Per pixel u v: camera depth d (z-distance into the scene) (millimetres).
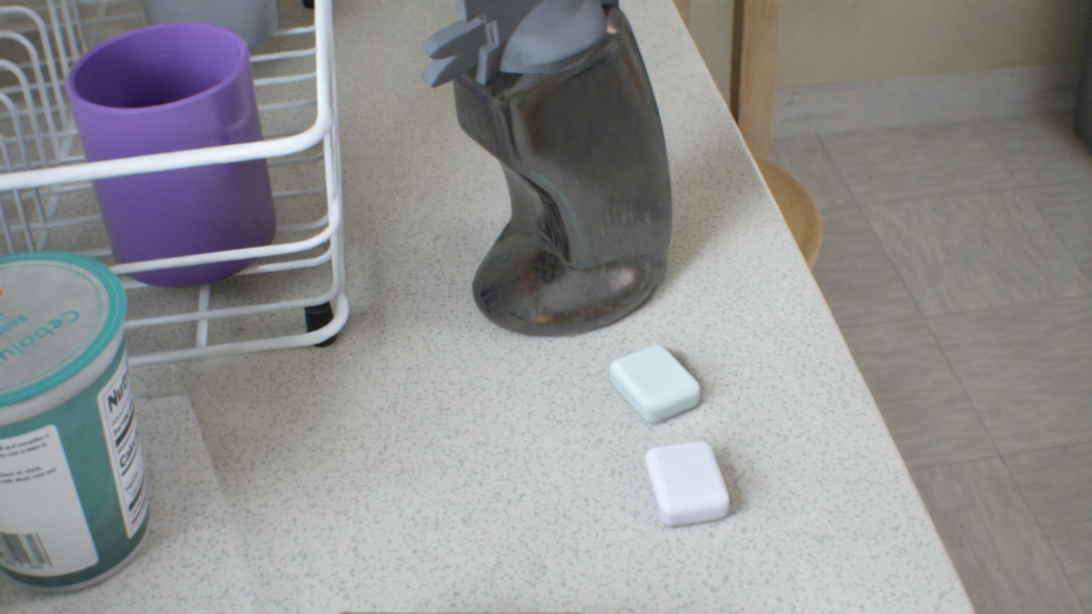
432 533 530
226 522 537
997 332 2028
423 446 568
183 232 593
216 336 627
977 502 1762
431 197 710
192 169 576
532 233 632
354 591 508
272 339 586
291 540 529
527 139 565
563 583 509
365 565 518
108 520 495
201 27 611
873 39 2385
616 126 587
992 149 2424
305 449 568
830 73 2416
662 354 587
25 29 834
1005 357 1983
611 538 526
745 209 694
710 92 786
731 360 604
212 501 546
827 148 2436
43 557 490
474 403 587
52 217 675
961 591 499
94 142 570
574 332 616
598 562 516
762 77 1735
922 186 2336
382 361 610
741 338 616
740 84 1737
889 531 523
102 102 611
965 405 1907
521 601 503
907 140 2452
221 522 537
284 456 565
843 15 2346
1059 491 1771
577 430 573
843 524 527
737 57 1730
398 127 766
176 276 607
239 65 578
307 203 710
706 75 802
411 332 625
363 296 647
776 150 2434
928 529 523
